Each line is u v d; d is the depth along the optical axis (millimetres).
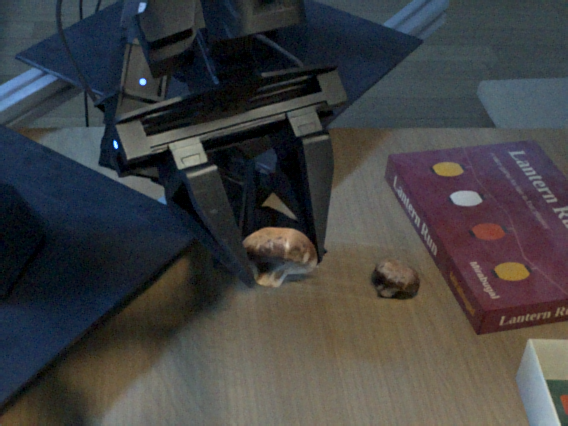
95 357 872
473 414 856
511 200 1055
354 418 842
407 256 1018
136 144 555
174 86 1155
